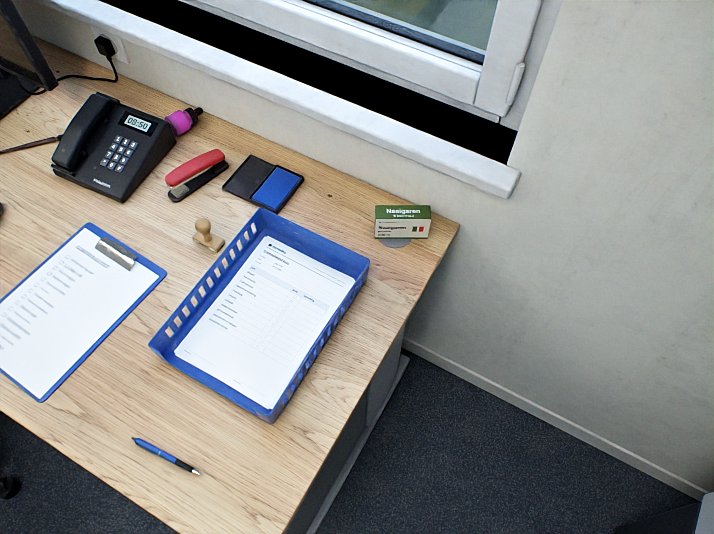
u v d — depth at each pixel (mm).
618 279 1077
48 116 1345
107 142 1238
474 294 1380
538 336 1378
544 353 1426
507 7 840
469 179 998
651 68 735
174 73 1305
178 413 977
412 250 1153
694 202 859
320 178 1250
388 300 1093
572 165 923
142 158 1216
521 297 1287
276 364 1018
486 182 983
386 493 1606
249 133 1319
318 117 1079
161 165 1267
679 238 926
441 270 1372
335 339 1050
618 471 1641
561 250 1096
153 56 1295
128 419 971
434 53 1000
